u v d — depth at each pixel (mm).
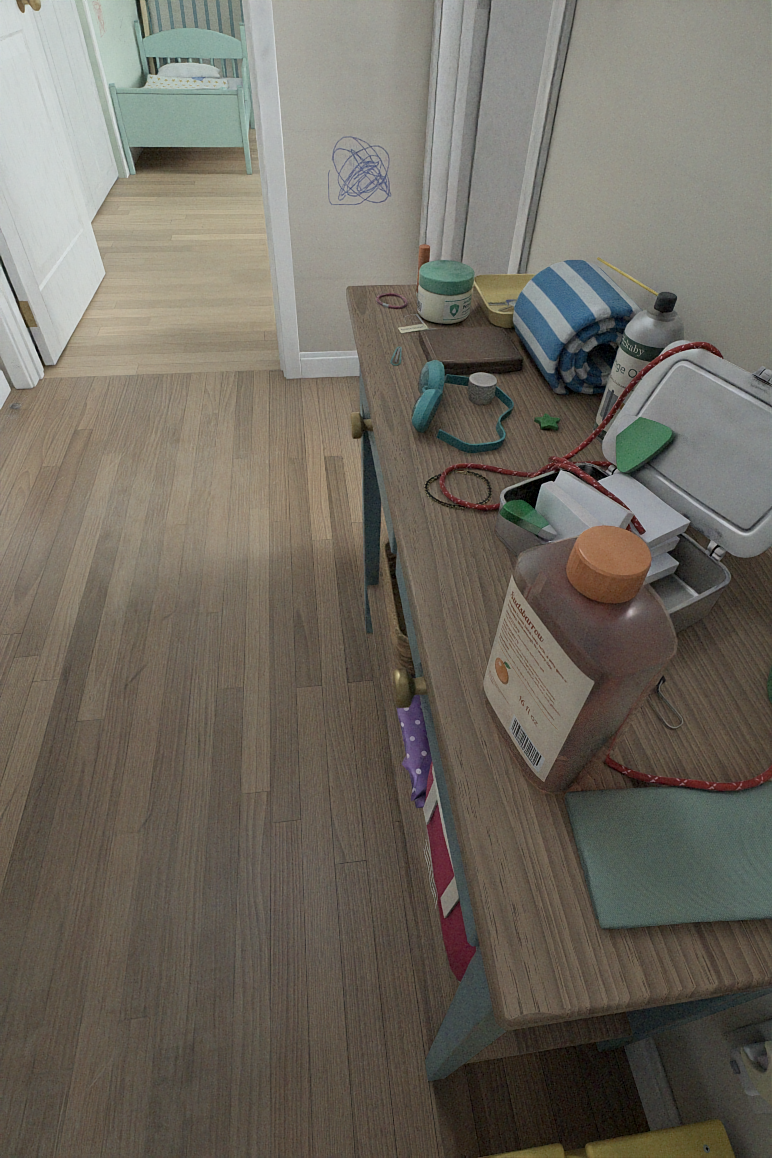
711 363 470
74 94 3152
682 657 449
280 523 1696
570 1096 879
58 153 2365
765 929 327
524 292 727
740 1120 672
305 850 1100
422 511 553
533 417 666
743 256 569
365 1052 906
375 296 870
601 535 284
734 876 334
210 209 3508
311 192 1821
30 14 2665
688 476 483
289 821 1135
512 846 353
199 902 1037
